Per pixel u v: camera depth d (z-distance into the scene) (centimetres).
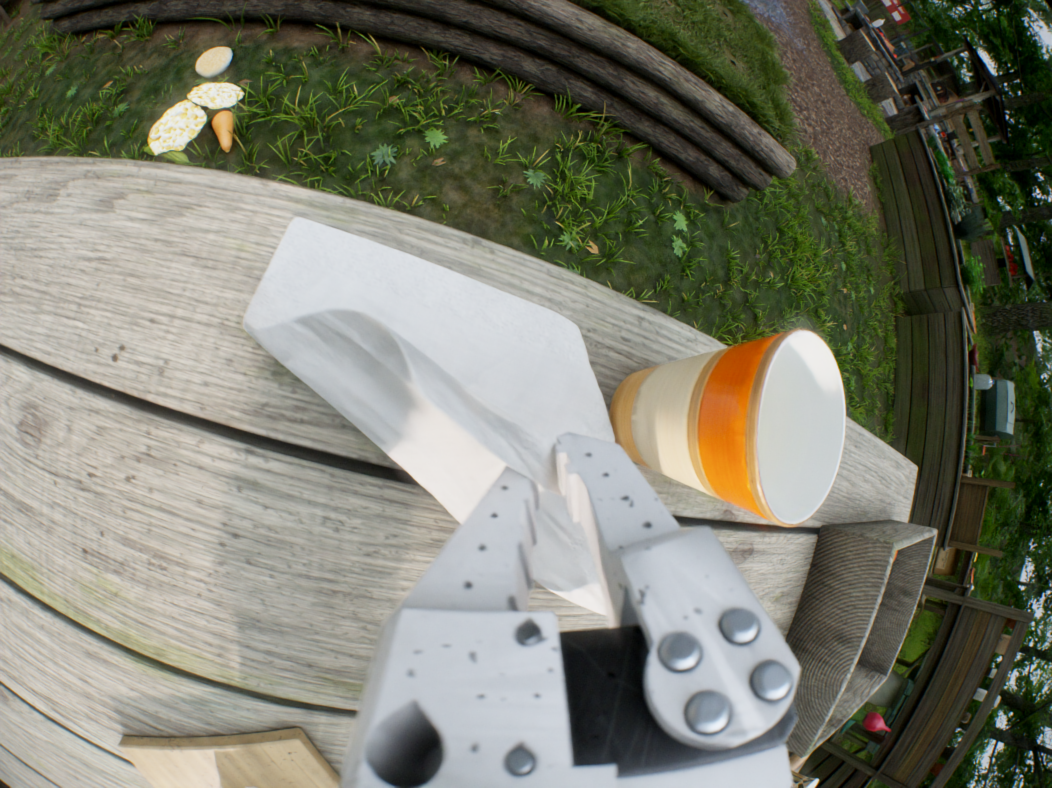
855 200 178.7
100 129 51.1
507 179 94.2
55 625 9.7
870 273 179.8
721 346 24.8
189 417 16.0
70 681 9.4
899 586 35.7
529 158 97.9
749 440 11.3
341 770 16.2
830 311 153.9
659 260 113.3
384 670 5.0
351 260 16.7
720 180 112.7
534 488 10.6
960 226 146.1
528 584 8.8
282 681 15.5
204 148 67.0
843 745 265.5
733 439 12.1
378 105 82.8
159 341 13.6
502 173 95.4
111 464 12.5
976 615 99.1
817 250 141.7
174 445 14.0
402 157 86.2
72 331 11.3
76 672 9.9
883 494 38.8
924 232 169.0
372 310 17.1
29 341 9.9
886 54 224.2
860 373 168.0
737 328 126.0
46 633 9.2
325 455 18.7
